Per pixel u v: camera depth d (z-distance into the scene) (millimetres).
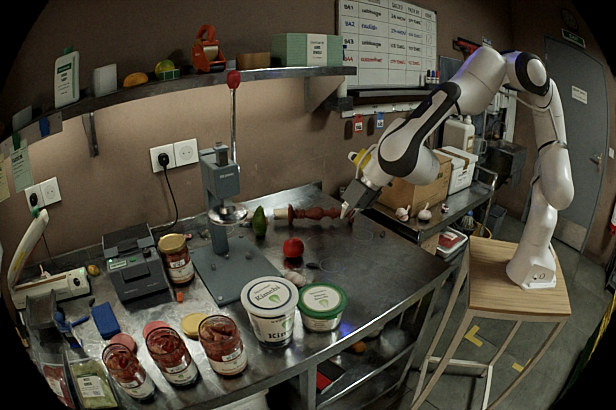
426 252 982
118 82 796
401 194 1262
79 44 646
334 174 1475
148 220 1028
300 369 623
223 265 909
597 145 1751
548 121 596
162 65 772
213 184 747
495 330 1574
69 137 748
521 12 2033
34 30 433
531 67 511
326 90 1134
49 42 545
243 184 1217
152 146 953
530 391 1006
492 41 2018
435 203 1355
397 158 643
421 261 939
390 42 1367
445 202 1376
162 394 484
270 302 602
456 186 1449
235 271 885
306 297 705
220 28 933
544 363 1161
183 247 805
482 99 613
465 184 1506
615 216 1508
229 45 979
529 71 518
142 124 905
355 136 1469
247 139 1159
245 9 952
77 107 560
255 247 999
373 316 740
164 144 977
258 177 1245
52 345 478
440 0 1497
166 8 790
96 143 820
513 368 1242
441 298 1730
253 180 1237
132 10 718
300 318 740
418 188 1213
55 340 503
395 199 1298
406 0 1323
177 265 799
